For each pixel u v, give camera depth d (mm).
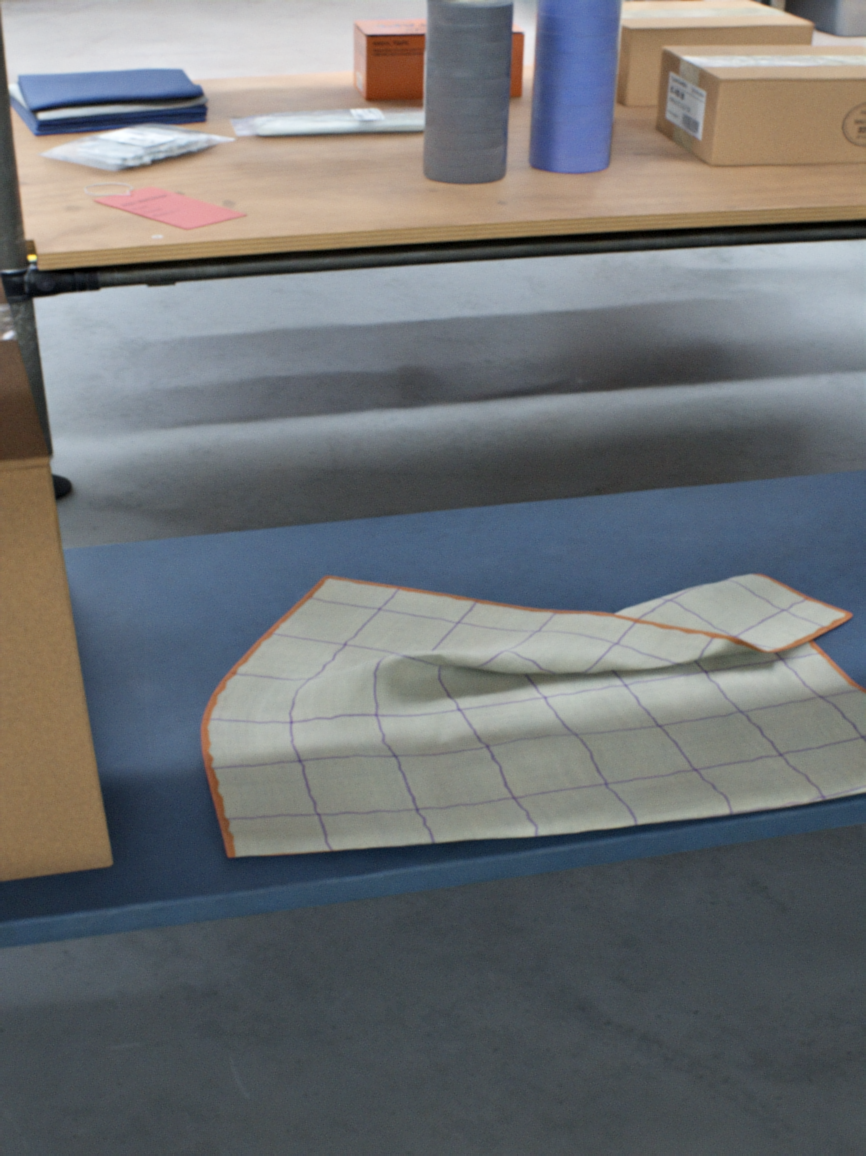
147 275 1356
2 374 683
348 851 774
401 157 1567
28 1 3571
